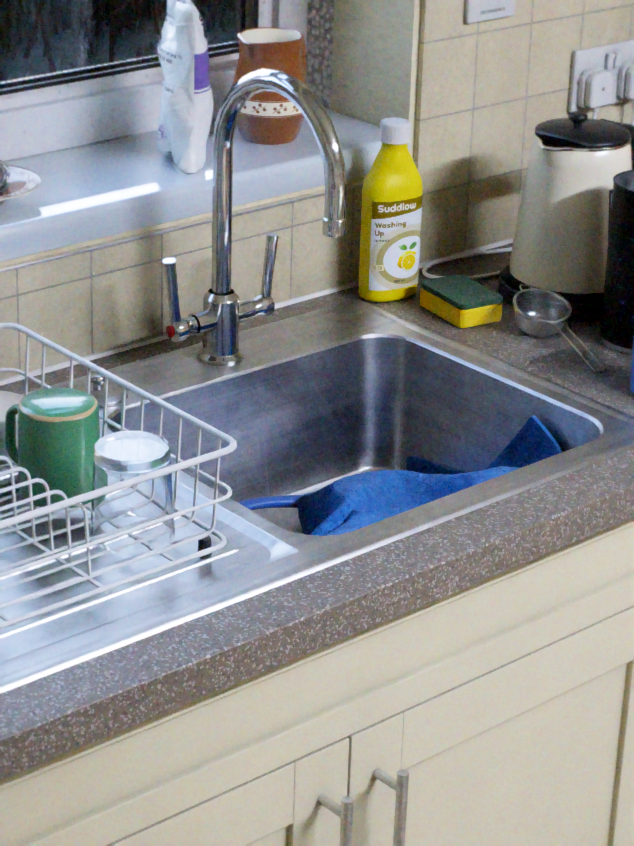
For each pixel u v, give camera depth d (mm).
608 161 2476
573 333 2430
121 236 2356
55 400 1972
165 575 1904
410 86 2583
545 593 2147
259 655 1812
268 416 2387
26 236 2261
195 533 1981
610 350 2441
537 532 2022
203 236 2425
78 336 2350
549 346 2447
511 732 2191
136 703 1730
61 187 2373
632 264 2388
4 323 2133
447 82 2610
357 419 2485
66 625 1818
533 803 2264
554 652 2180
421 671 2041
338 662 1962
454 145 2657
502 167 2732
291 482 2440
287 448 2421
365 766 2030
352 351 2449
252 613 1839
